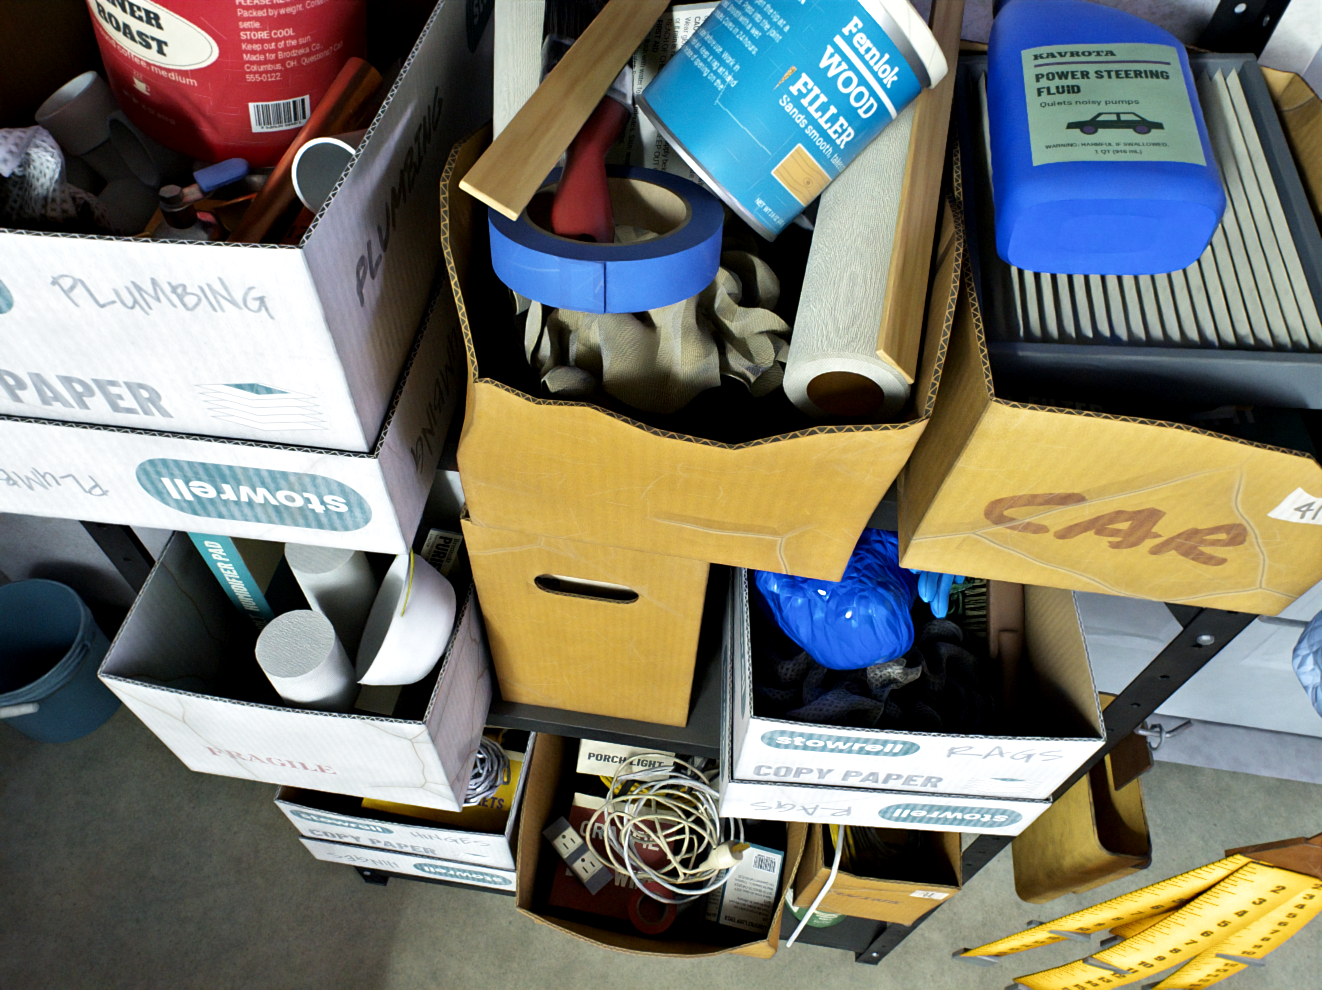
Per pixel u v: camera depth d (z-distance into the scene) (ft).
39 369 1.562
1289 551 1.675
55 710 5.626
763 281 1.615
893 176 1.587
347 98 1.699
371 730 2.540
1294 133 2.029
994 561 1.843
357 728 2.538
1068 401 1.748
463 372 2.156
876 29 1.389
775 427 1.838
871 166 1.601
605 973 5.257
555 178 1.546
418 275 1.819
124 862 5.520
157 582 2.752
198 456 1.688
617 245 1.363
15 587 5.755
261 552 2.933
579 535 1.898
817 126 1.459
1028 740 2.470
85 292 1.389
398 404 1.724
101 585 6.309
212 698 2.505
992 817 2.932
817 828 3.752
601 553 2.424
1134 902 2.644
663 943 3.783
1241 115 1.931
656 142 1.883
